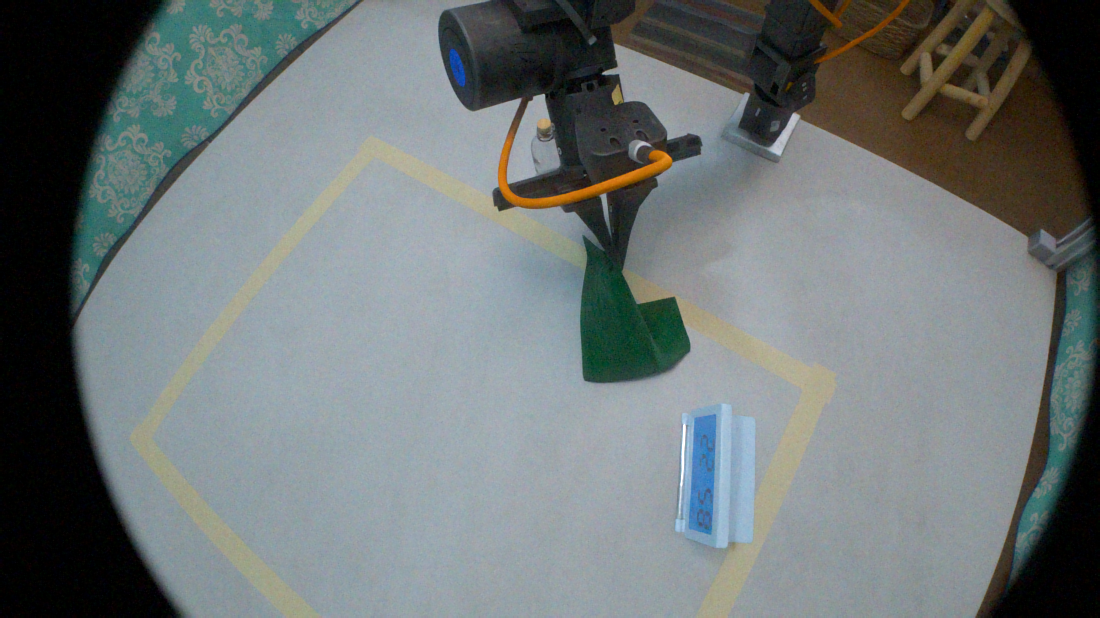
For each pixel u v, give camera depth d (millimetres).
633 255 540
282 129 639
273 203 587
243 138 637
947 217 550
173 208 594
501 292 527
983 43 1888
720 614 396
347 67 684
